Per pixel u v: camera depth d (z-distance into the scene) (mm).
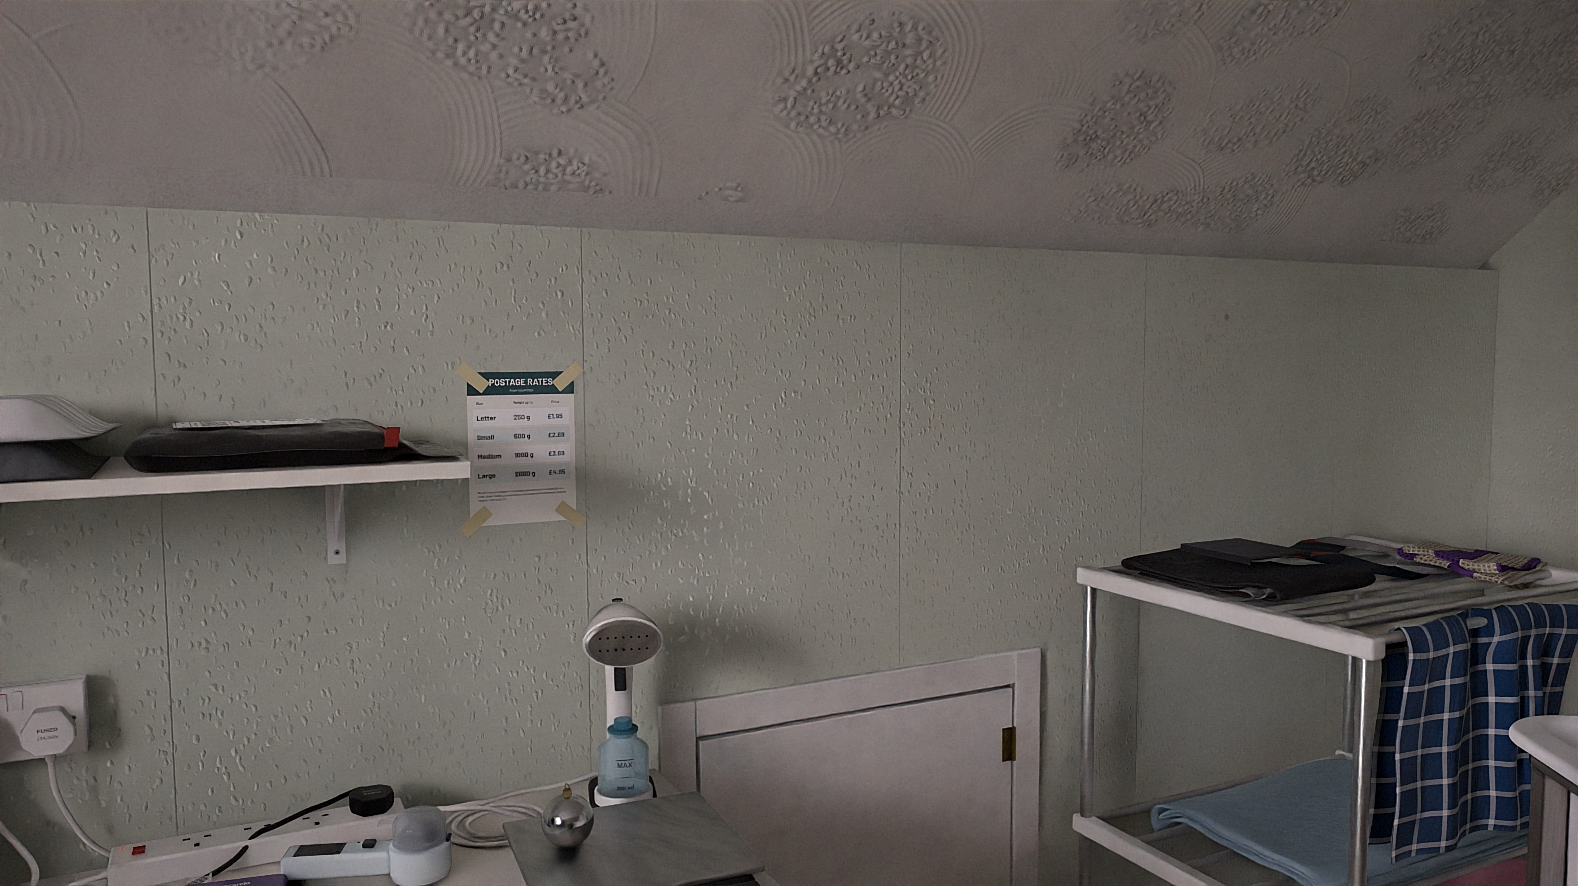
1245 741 2258
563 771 1616
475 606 1543
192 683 1391
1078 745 2057
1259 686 2266
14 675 1307
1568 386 2407
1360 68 1871
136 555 1354
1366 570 1765
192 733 1395
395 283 1467
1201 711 2196
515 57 1365
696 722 1693
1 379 1281
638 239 1612
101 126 1274
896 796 1866
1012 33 1577
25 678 1312
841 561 1802
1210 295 2129
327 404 1440
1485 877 2503
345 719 1476
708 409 1679
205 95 1282
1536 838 1152
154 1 1180
